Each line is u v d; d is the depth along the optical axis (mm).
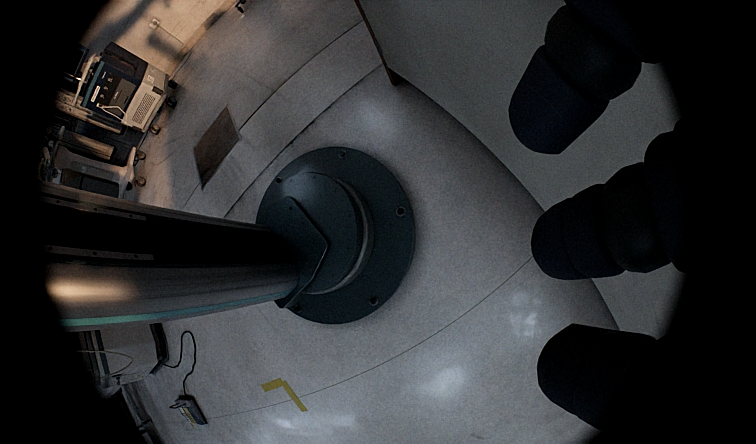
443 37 292
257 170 844
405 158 647
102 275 134
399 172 646
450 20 243
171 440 921
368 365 567
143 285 182
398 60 509
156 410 1038
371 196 611
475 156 580
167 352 949
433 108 645
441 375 494
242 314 754
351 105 746
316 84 828
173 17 1333
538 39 153
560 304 423
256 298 401
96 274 127
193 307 260
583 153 205
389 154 666
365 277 576
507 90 269
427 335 535
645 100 83
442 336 521
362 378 563
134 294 166
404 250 556
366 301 563
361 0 365
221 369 758
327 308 594
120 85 922
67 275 92
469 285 526
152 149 1487
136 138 1745
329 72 819
